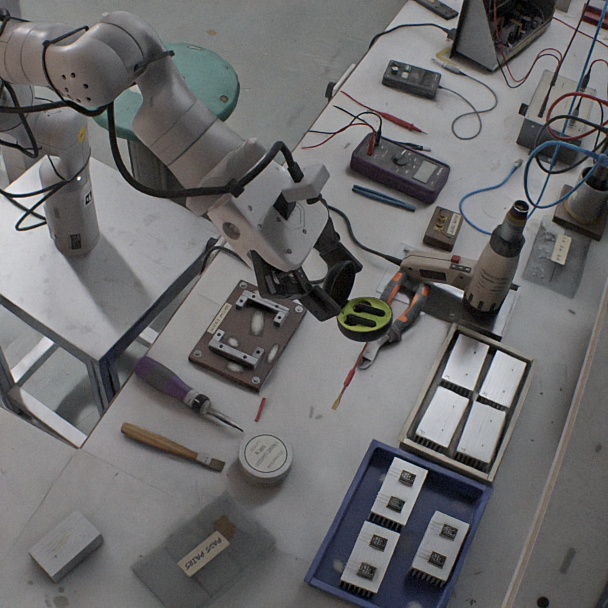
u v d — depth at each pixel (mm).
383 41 1750
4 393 1930
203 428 1154
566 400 1226
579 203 1416
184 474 1109
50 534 1007
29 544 1025
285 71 2972
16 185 1614
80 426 2046
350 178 1476
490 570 1054
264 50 3044
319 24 3183
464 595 1030
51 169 1360
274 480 1092
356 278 1338
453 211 1420
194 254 1538
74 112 1275
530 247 1412
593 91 1601
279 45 3072
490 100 1655
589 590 461
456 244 1400
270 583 1025
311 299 822
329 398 1200
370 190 1451
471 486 1100
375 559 1021
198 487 1099
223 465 1116
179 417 1162
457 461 1119
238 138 785
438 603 1012
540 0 1814
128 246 1538
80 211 1428
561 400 1226
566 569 469
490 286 1234
